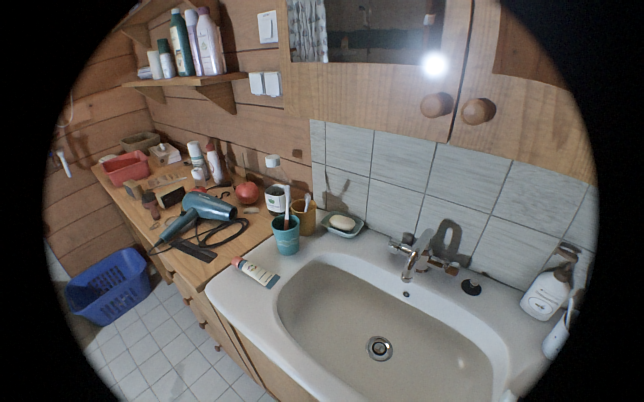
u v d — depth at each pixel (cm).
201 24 64.0
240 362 92.9
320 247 68.1
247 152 97.5
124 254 155.8
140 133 144.2
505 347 42.5
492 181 46.7
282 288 57.3
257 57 70.3
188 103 109.2
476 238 54.4
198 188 89.1
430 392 47.8
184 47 76.1
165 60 83.3
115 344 121.9
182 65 79.4
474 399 41.9
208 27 63.9
